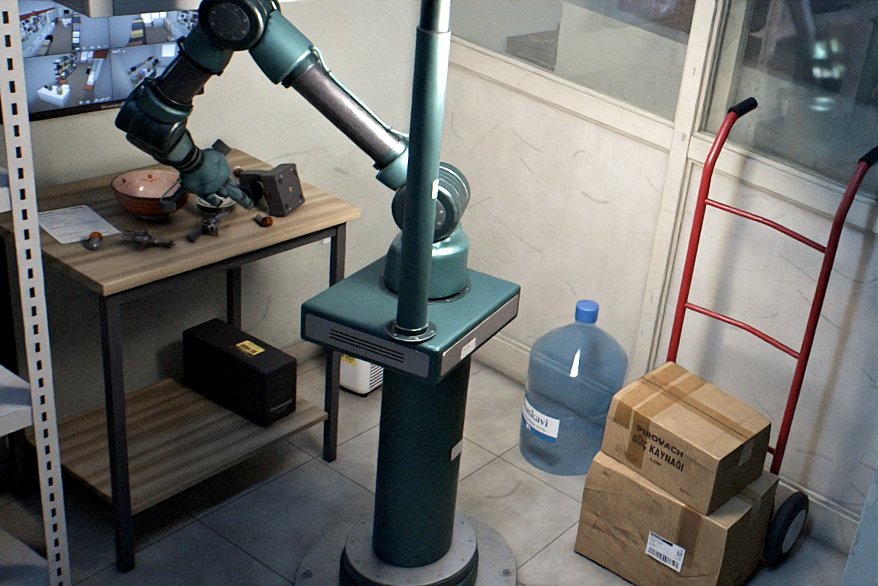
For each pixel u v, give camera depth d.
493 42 3.326
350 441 2.834
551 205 3.020
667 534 2.476
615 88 2.920
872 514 1.255
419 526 2.247
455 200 1.964
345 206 2.452
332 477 2.694
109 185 2.296
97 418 2.470
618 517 2.531
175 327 2.672
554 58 3.223
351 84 2.880
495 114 3.017
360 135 1.915
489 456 2.906
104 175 2.331
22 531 2.323
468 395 3.138
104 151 2.330
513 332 3.239
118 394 2.096
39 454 1.961
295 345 3.053
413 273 1.845
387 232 3.226
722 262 2.805
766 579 2.708
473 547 2.387
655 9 2.914
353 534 2.342
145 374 2.646
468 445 2.928
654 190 2.838
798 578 2.738
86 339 2.465
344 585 2.289
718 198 2.752
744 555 2.575
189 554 2.368
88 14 1.777
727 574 2.507
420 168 1.762
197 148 2.049
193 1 1.930
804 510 2.761
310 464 2.719
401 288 1.863
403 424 2.130
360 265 3.176
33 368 1.886
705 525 2.415
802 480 2.894
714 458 2.342
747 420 2.491
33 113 2.062
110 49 2.148
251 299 2.855
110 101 2.189
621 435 2.485
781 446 2.593
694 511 2.417
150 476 2.340
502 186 3.085
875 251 2.586
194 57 1.821
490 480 2.817
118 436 2.134
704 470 2.368
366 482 2.705
